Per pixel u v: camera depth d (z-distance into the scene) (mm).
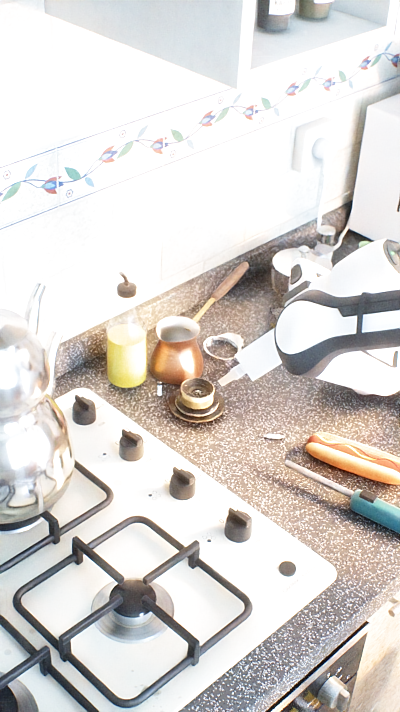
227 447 1405
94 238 1455
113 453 1375
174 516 1282
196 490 1323
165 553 1230
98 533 1252
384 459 1352
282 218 1788
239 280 1752
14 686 1061
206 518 1282
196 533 1260
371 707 1587
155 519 1276
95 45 1282
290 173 1739
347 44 1118
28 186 1314
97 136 1362
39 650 1055
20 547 1227
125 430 1359
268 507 1312
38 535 1245
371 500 1284
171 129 1464
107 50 1301
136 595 1142
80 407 1412
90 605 1159
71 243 1425
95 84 1314
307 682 1154
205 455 1390
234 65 1006
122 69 1336
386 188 1802
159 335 1495
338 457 1360
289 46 1083
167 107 1435
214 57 1022
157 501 1303
